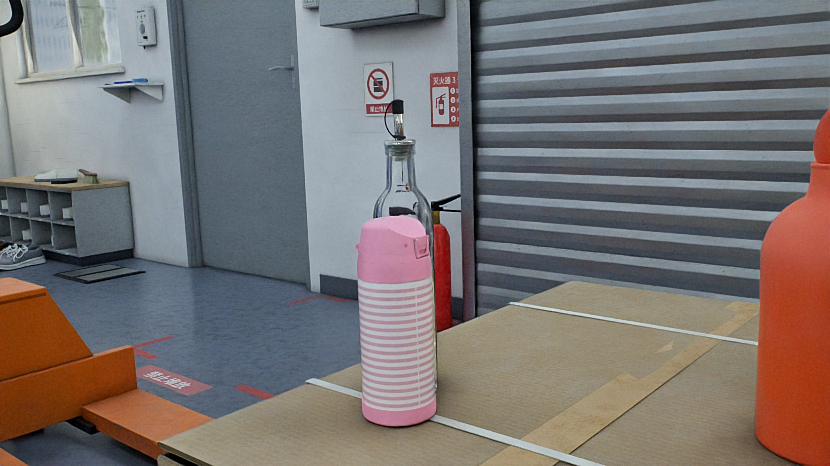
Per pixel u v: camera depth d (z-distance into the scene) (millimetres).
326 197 3334
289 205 3603
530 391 779
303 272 3611
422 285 685
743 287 2155
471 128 2670
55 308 1883
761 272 624
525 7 2502
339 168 3254
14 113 5259
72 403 1925
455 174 2855
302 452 652
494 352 905
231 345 2705
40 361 1865
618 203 2380
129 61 4205
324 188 3334
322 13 2940
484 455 638
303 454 648
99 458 1834
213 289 3590
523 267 2634
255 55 3600
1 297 1782
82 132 4672
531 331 987
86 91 4564
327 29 3176
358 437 679
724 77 2120
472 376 828
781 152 2051
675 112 2224
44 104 4946
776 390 609
